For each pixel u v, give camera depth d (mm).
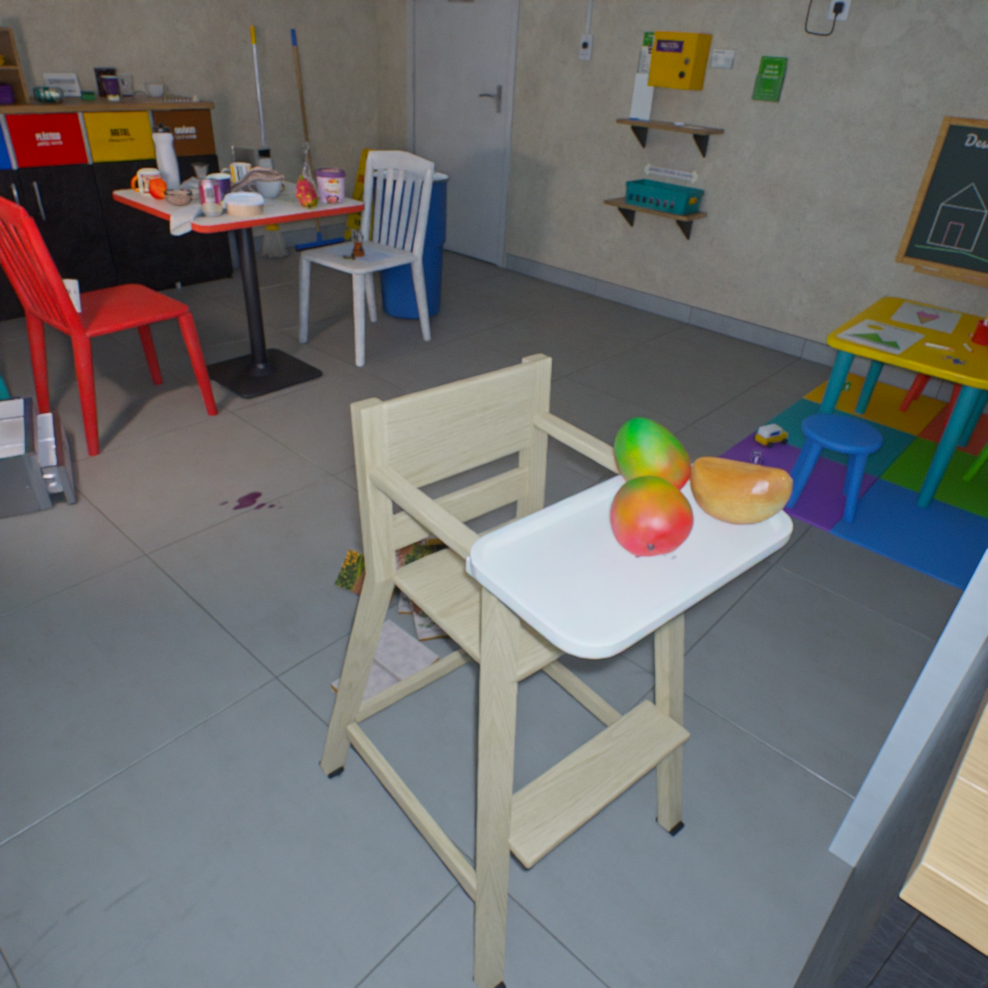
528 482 1308
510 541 914
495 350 3580
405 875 1324
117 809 1400
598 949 1233
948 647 1106
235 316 3787
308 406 2937
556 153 4284
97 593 1920
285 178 4820
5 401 2389
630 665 1808
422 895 1294
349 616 1901
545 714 1661
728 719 1678
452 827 1410
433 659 1725
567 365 3467
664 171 3873
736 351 3764
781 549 2271
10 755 1487
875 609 2046
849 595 2093
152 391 2975
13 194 3340
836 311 3543
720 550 922
